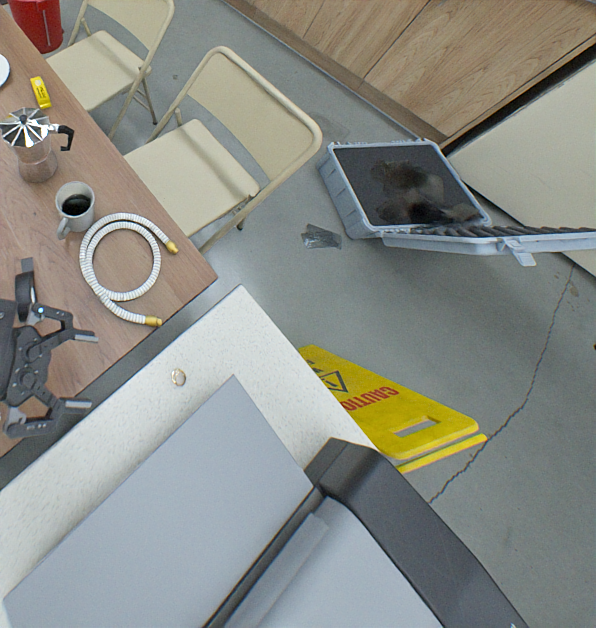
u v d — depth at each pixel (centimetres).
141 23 137.2
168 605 37.6
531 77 134.2
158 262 74.0
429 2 150.0
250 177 120.6
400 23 162.5
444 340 130.6
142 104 179.4
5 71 106.8
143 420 50.9
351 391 92.2
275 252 149.0
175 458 44.4
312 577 35.3
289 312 135.6
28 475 47.4
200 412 47.1
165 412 51.4
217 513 41.6
